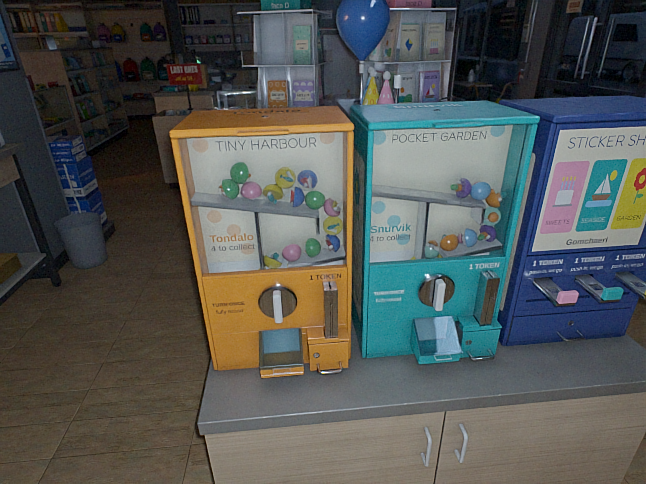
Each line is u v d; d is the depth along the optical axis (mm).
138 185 4410
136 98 8061
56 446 1571
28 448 1566
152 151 5765
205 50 8096
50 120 4727
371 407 947
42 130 2701
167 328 2204
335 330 989
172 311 2341
